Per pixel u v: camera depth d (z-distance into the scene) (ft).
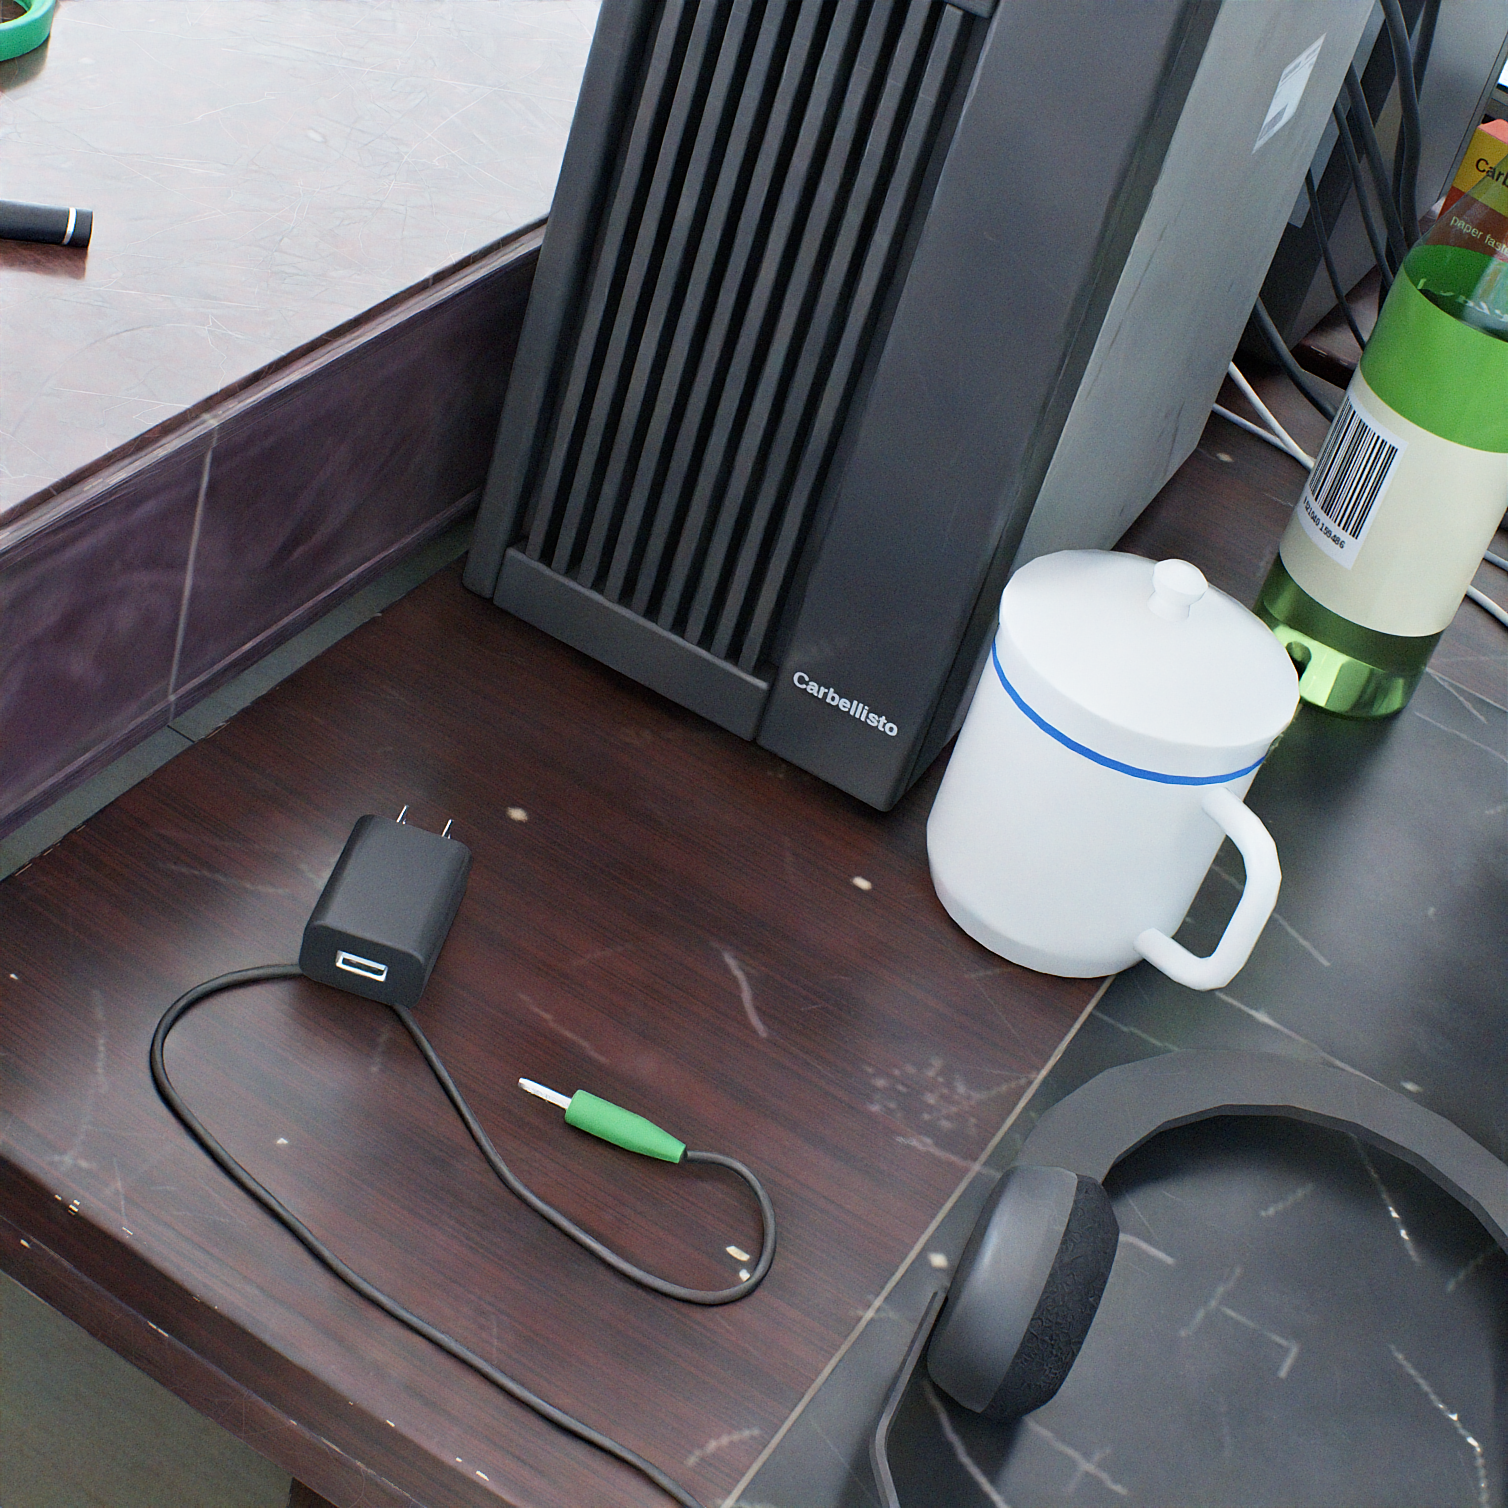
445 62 2.768
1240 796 2.282
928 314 2.202
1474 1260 2.201
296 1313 1.850
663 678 2.508
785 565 2.389
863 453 2.293
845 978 2.301
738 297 2.293
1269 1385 2.027
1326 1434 1.998
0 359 2.096
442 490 2.608
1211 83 2.207
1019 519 2.346
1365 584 2.734
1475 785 2.811
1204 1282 2.105
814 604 2.388
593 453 2.433
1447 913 2.606
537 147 2.655
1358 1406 2.030
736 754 2.522
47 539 1.970
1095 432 2.491
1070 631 2.228
